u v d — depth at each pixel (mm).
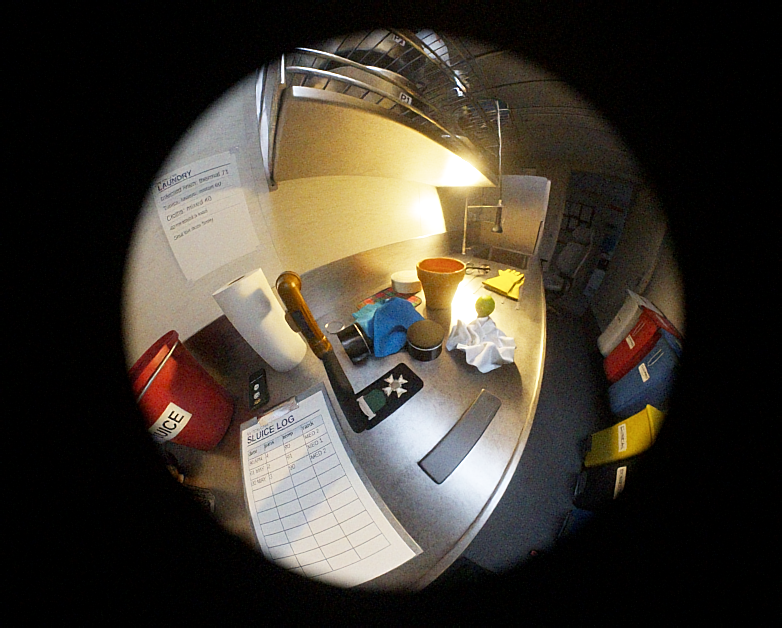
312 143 128
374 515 84
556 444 494
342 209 371
